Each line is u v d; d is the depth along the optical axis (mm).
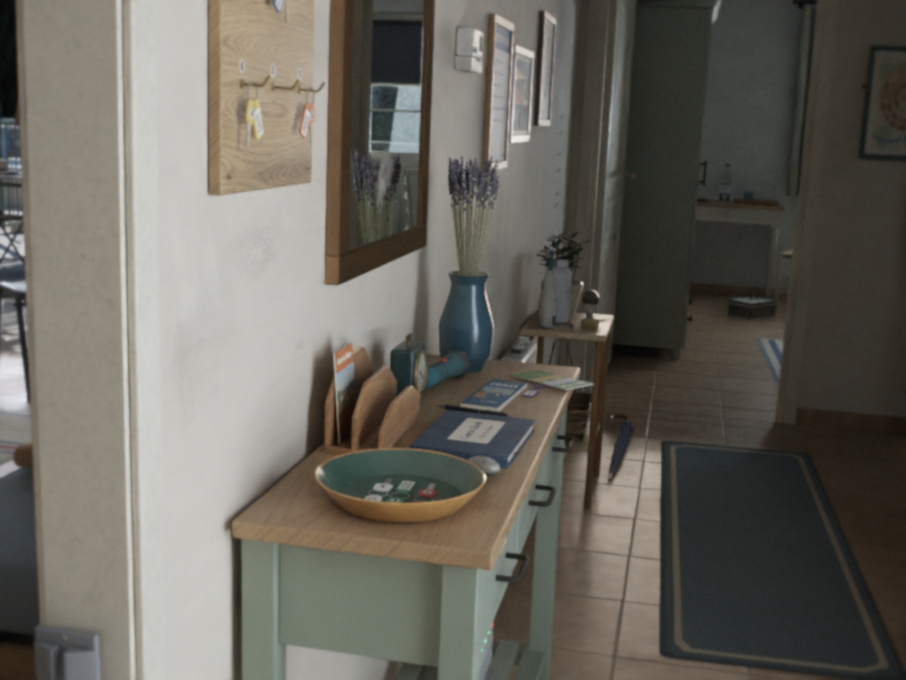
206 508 1275
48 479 1098
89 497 1092
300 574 1354
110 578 1105
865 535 3603
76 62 1005
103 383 1063
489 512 1388
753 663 2701
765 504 3854
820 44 4615
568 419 3757
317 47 1516
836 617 2970
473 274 2139
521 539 1683
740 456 4409
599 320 3877
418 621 1332
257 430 1415
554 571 2269
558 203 4552
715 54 8392
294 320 1518
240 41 1216
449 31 2308
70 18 998
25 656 2076
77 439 1082
